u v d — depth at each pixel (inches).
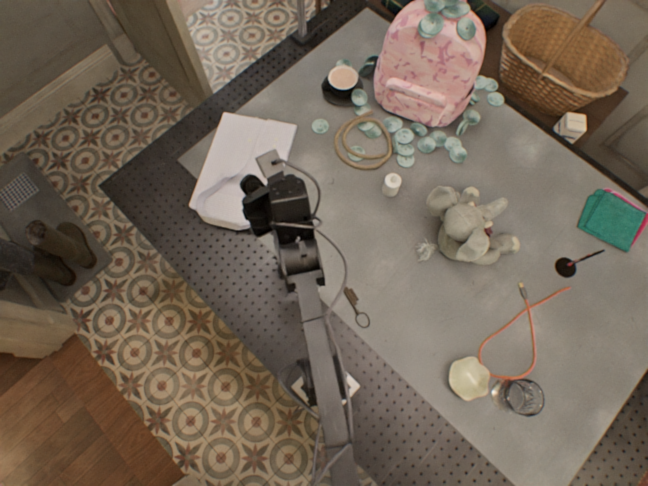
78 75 81.51
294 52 50.49
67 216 75.97
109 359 67.44
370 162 45.19
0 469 62.02
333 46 50.69
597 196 43.26
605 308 39.54
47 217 75.97
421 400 37.10
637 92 57.50
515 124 46.60
